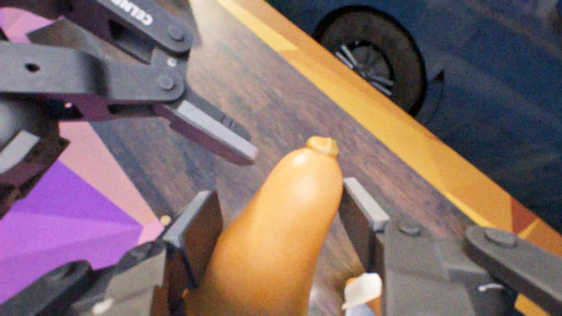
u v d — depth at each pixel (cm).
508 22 61.3
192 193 49.3
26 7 6.4
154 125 55.1
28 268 42.0
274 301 7.8
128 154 51.8
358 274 45.2
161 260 5.6
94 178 49.2
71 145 51.8
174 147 53.2
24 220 45.1
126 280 5.0
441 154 57.4
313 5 103.4
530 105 69.3
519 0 57.6
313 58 67.4
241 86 61.5
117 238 44.9
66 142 13.0
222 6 73.6
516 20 60.1
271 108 59.3
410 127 60.0
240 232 8.6
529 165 81.1
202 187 50.0
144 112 8.5
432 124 99.8
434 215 51.0
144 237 45.3
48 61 5.3
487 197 53.6
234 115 57.7
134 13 6.8
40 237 44.1
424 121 102.0
